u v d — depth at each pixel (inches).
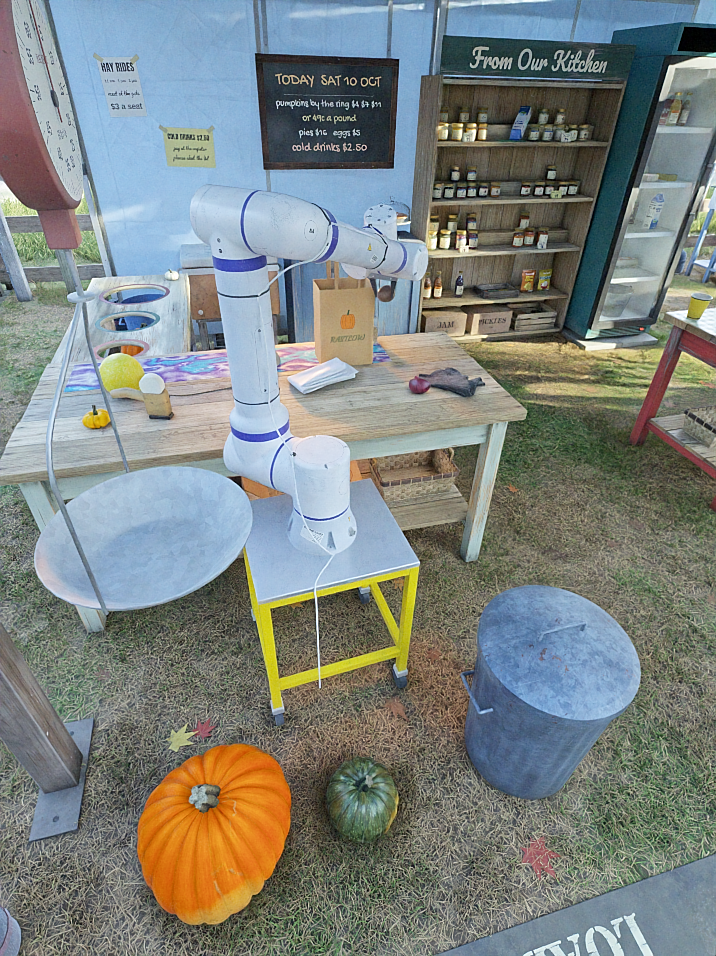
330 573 54.27
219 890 44.08
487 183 142.35
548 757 51.69
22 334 163.74
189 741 63.21
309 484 51.72
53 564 40.44
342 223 45.86
